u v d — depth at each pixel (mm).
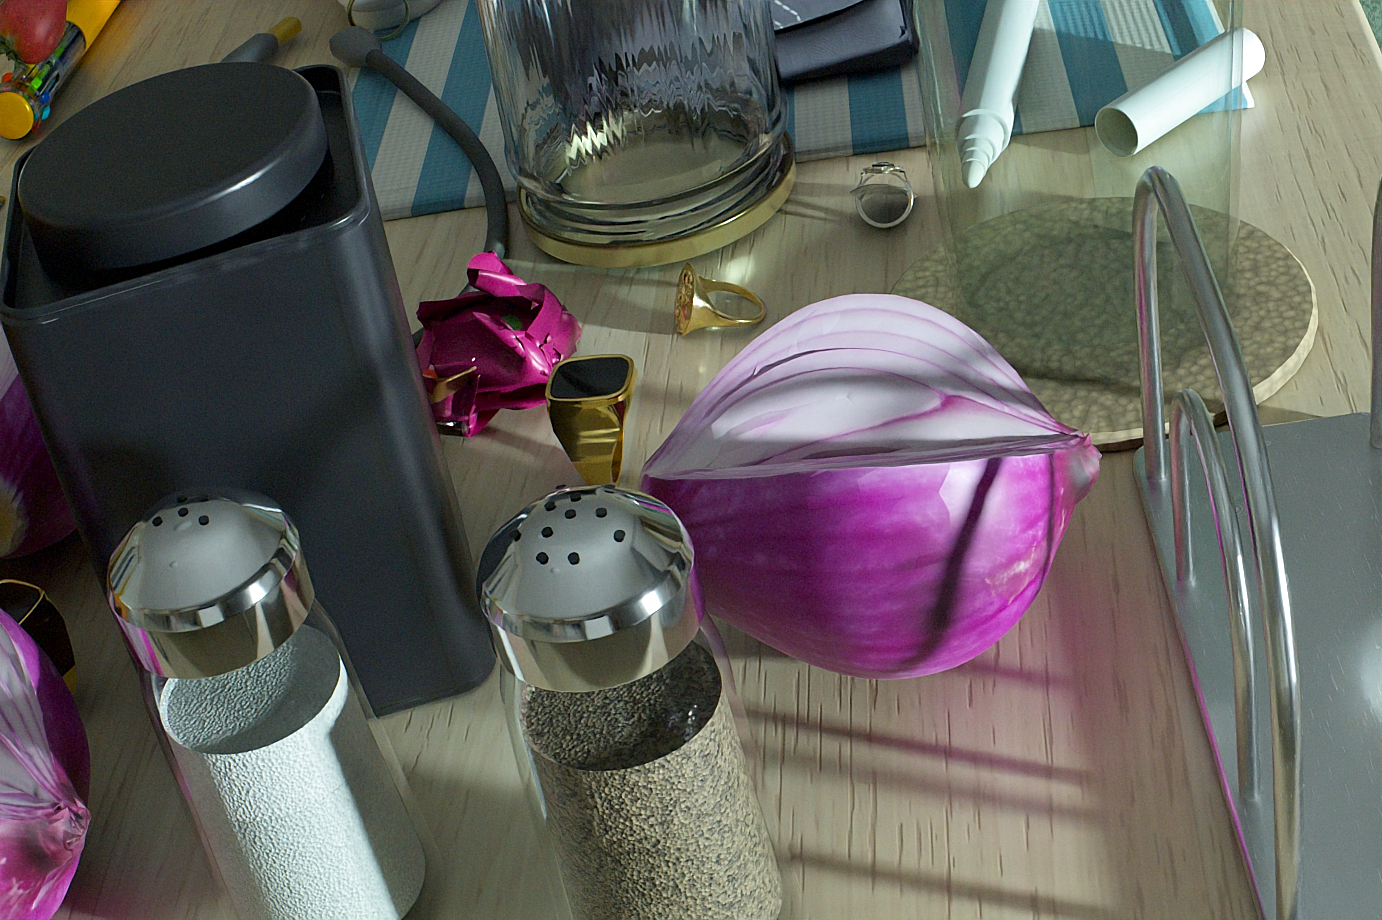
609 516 314
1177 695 408
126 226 340
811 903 368
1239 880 371
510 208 564
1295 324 498
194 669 313
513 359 477
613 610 307
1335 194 554
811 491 368
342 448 372
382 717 407
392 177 578
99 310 338
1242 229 532
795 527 370
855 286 526
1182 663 415
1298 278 513
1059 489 397
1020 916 365
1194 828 381
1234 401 328
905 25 626
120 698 411
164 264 345
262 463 367
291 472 370
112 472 354
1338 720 396
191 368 352
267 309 352
